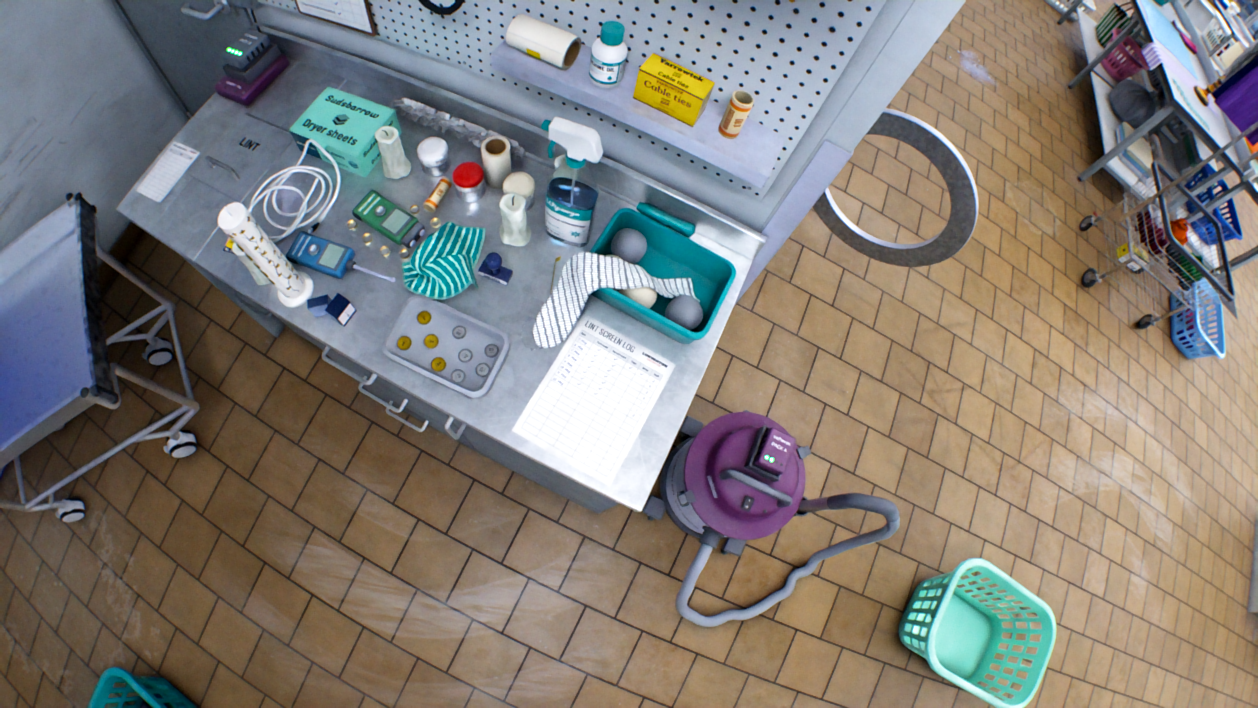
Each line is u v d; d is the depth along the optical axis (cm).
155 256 175.2
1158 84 319.8
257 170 97.6
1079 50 351.6
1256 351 284.3
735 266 107.8
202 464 157.1
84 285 95.5
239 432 163.1
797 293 213.9
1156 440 229.6
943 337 220.4
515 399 92.8
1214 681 190.4
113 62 125.4
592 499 134.0
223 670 137.7
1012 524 198.8
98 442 150.1
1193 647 195.0
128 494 147.7
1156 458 225.9
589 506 156.3
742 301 208.6
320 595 152.7
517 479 175.4
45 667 118.3
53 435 145.9
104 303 165.3
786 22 60.3
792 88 69.1
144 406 158.1
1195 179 262.4
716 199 101.2
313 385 172.9
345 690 144.6
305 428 168.1
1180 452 231.4
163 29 118.7
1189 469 229.4
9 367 91.2
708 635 169.0
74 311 99.8
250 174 97.0
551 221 97.1
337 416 171.3
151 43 128.9
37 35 91.0
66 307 99.5
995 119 280.7
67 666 121.6
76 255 96.6
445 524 167.1
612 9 69.3
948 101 275.7
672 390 97.8
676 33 69.0
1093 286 252.9
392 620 154.7
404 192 101.6
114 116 137.6
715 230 105.6
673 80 69.6
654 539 176.4
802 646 172.0
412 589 158.9
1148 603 198.4
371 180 101.3
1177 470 227.0
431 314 94.6
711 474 138.6
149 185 92.8
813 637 173.5
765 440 132.5
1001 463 206.6
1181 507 220.1
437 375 90.2
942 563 188.8
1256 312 301.5
